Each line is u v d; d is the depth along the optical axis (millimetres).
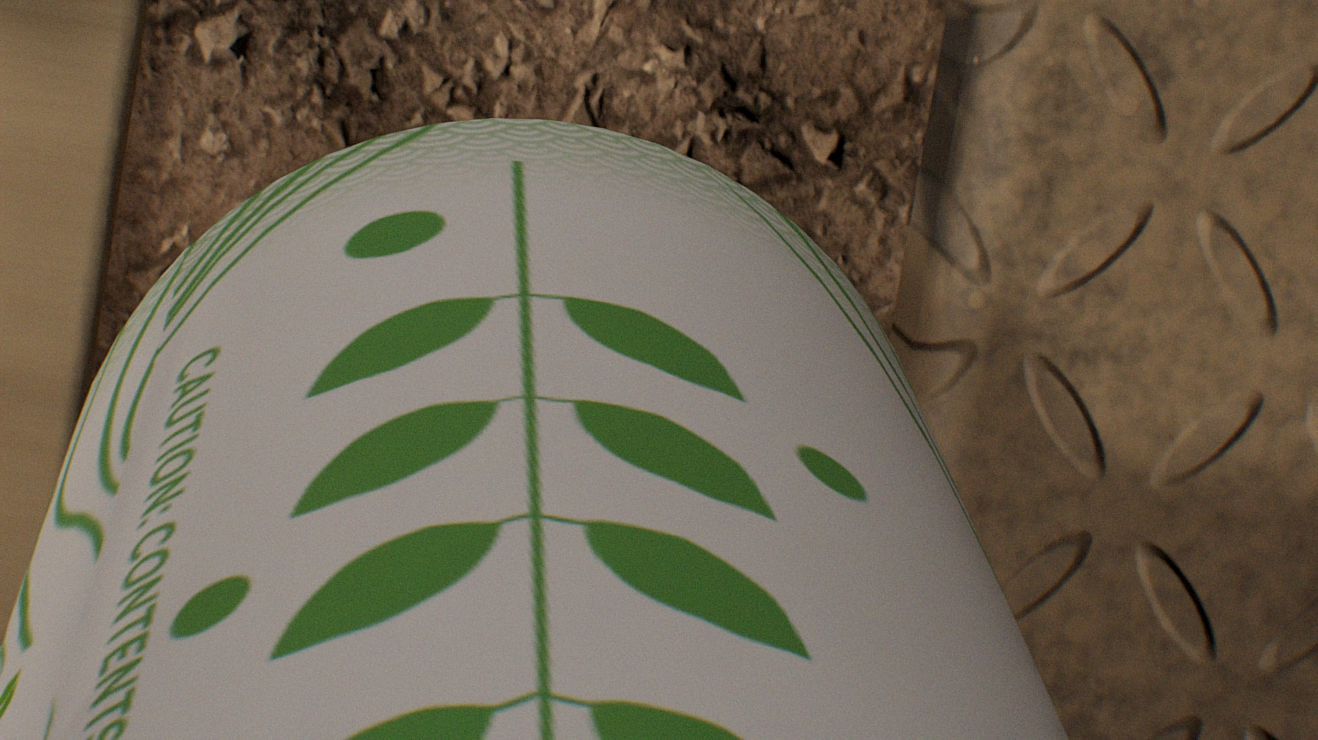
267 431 181
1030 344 719
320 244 200
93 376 1094
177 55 1085
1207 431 728
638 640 157
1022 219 715
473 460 172
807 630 163
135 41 278
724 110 1118
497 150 207
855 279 1133
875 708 159
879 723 158
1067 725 732
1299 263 727
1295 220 725
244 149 1092
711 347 188
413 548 165
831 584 168
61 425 280
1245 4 717
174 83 1086
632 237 199
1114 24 713
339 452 176
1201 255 723
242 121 1091
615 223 200
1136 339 723
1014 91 712
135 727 160
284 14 1089
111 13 276
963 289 717
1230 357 727
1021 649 186
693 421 179
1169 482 728
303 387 184
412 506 169
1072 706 731
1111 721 733
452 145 209
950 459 720
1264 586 735
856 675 161
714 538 168
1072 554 727
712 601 162
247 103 1091
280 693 156
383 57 1096
